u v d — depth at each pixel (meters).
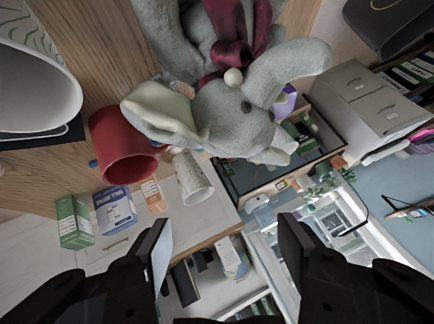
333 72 1.980
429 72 2.151
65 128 0.331
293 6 0.360
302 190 1.928
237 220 1.603
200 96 0.230
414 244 1.919
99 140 0.331
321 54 0.183
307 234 0.113
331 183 1.980
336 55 1.889
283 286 1.792
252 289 1.783
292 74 0.205
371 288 0.080
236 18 0.233
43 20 0.246
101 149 0.325
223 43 0.220
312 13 0.389
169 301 1.773
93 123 0.346
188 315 1.728
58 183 0.449
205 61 0.241
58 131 0.330
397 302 0.078
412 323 0.078
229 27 0.227
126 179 0.375
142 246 0.103
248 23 0.249
